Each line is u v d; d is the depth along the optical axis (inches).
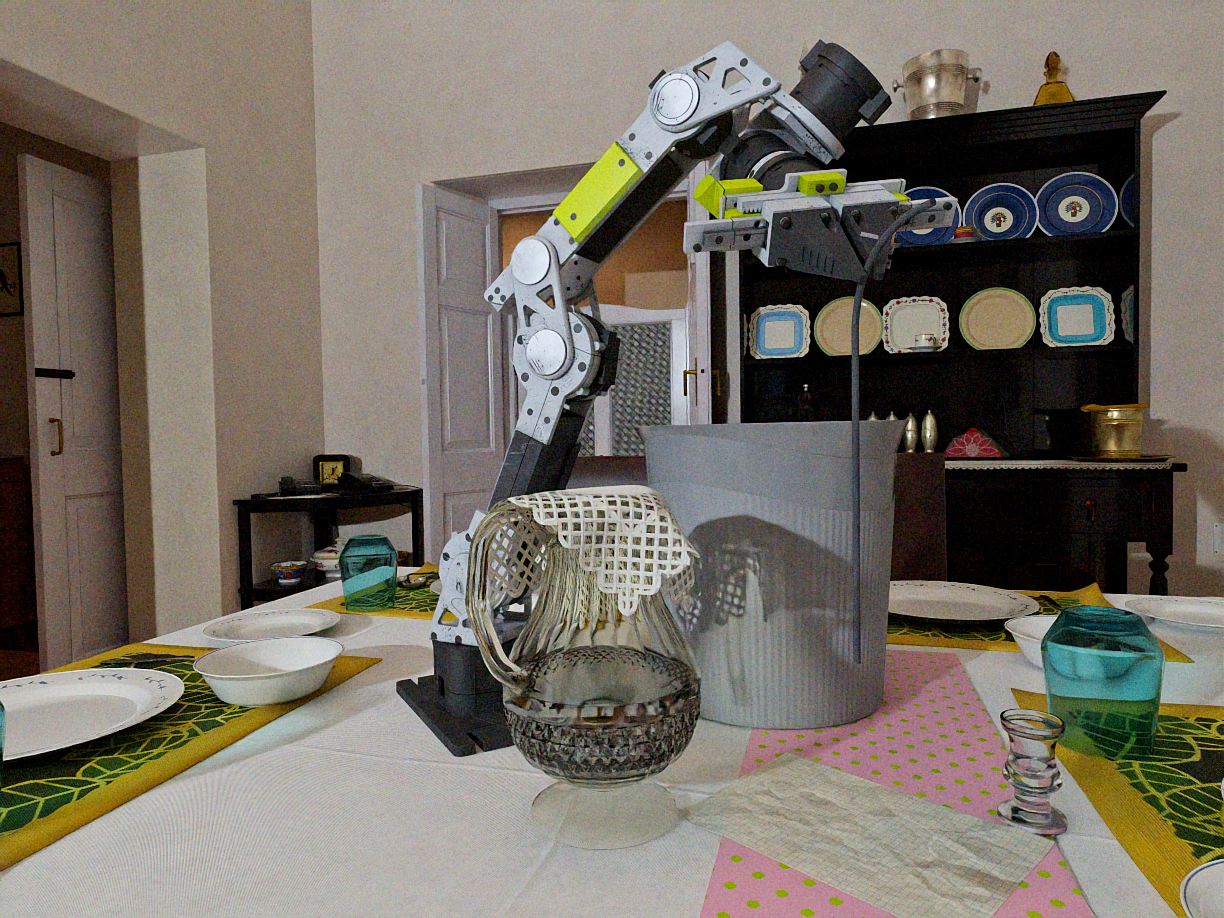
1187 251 101.35
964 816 22.15
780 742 27.59
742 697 28.94
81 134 107.59
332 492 124.38
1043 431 105.95
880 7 110.58
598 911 18.26
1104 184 102.07
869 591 29.18
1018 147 104.52
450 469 130.72
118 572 123.25
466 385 134.00
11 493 150.85
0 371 160.62
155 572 118.92
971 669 35.66
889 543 30.29
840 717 28.95
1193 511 102.31
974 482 94.22
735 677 28.98
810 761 25.92
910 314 109.72
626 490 22.70
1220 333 100.69
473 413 135.52
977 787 23.94
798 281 114.21
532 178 129.73
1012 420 106.97
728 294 118.20
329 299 137.90
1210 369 101.15
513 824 22.36
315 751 27.72
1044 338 103.65
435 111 130.67
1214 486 101.54
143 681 33.62
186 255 114.93
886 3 110.34
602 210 26.90
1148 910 17.95
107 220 121.98
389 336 134.82
